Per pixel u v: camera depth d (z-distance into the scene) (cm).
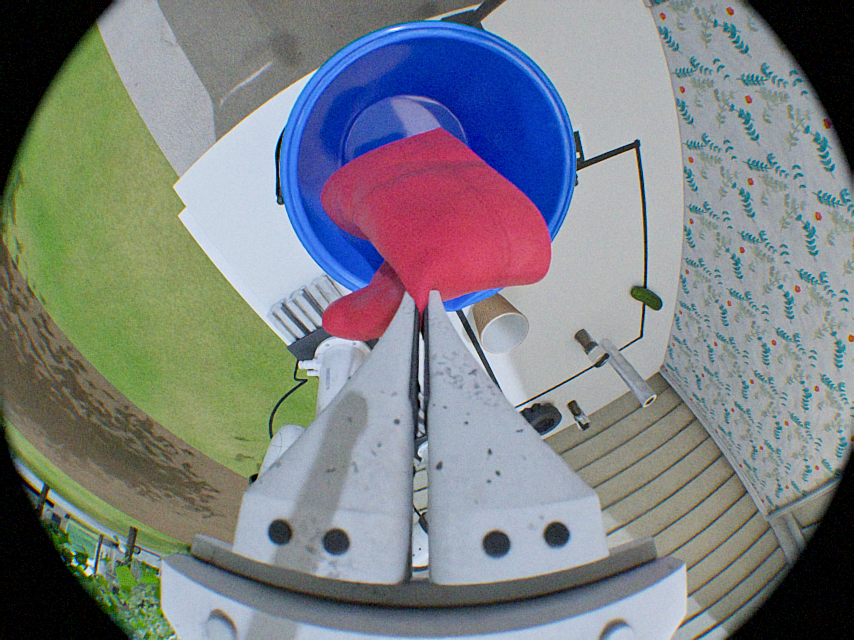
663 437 94.0
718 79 26.5
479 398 5.9
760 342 44.6
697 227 57.1
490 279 11.1
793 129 16.0
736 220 42.2
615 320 77.8
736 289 49.9
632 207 57.0
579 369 87.4
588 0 29.0
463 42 17.1
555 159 24.9
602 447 106.9
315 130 22.2
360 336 15.2
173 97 72.3
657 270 70.1
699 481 71.5
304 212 22.8
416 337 7.7
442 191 12.1
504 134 32.1
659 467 86.5
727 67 22.4
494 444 5.0
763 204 32.1
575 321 74.1
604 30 32.9
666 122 45.0
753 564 31.9
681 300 77.0
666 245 65.5
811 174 16.5
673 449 87.6
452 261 9.7
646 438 98.0
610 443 106.1
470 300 31.0
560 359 82.1
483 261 10.4
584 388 95.2
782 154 21.5
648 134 46.7
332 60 15.8
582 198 54.1
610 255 63.8
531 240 11.2
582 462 107.1
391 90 34.7
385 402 5.9
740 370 54.7
